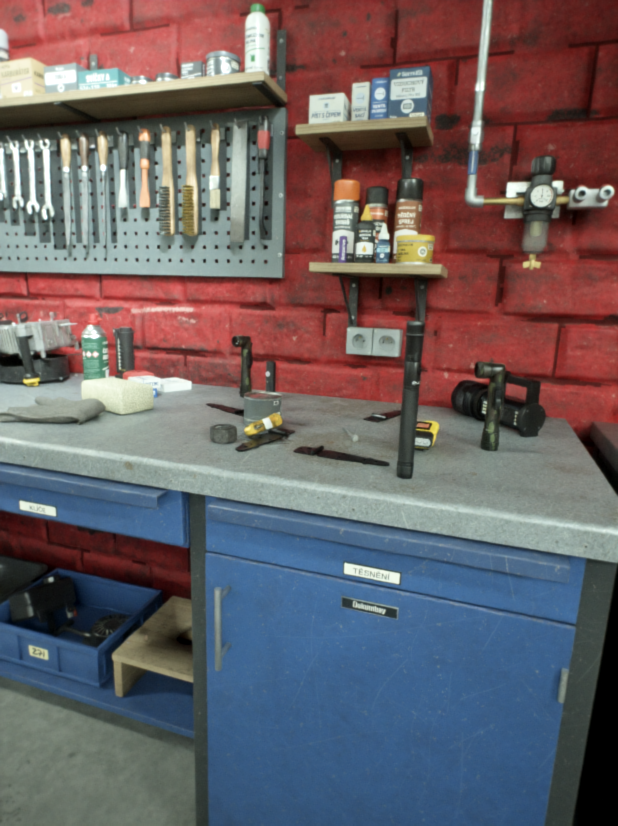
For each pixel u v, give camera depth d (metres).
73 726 1.422
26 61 1.409
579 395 1.276
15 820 1.168
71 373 1.698
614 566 0.703
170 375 1.630
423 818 0.852
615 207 1.176
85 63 1.521
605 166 1.165
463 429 1.139
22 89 1.430
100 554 1.879
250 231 1.428
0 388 1.423
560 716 0.745
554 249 1.230
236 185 1.377
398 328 1.380
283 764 0.921
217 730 0.954
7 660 1.450
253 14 1.225
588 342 1.246
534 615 0.730
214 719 0.952
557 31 1.145
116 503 0.927
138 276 1.595
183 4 1.392
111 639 1.393
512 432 1.123
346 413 1.253
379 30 1.255
